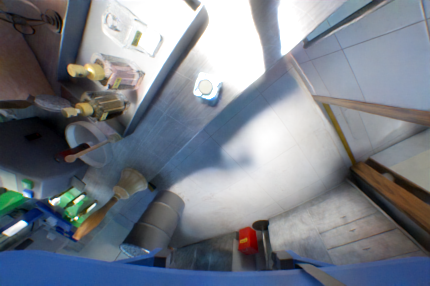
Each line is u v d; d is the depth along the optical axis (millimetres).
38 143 239
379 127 967
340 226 983
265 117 1080
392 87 352
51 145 255
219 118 1136
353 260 781
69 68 111
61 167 251
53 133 269
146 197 1817
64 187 289
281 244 1235
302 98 967
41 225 633
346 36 376
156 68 188
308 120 1038
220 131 1190
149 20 158
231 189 1500
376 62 347
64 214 498
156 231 1192
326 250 936
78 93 205
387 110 414
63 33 154
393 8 233
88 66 125
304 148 1158
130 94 212
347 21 246
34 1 159
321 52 534
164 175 1541
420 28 218
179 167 1447
